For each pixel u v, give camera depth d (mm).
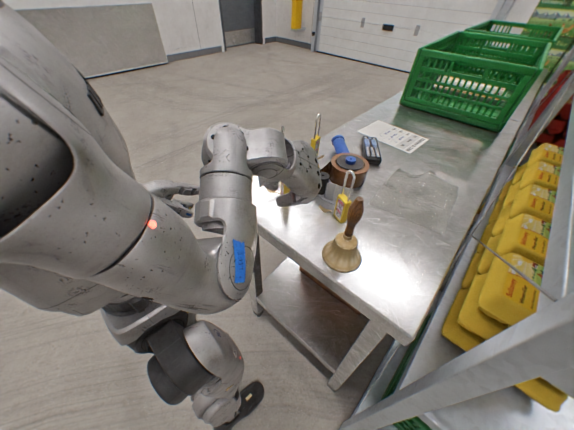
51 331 1071
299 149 352
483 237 743
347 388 955
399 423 741
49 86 147
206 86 3286
